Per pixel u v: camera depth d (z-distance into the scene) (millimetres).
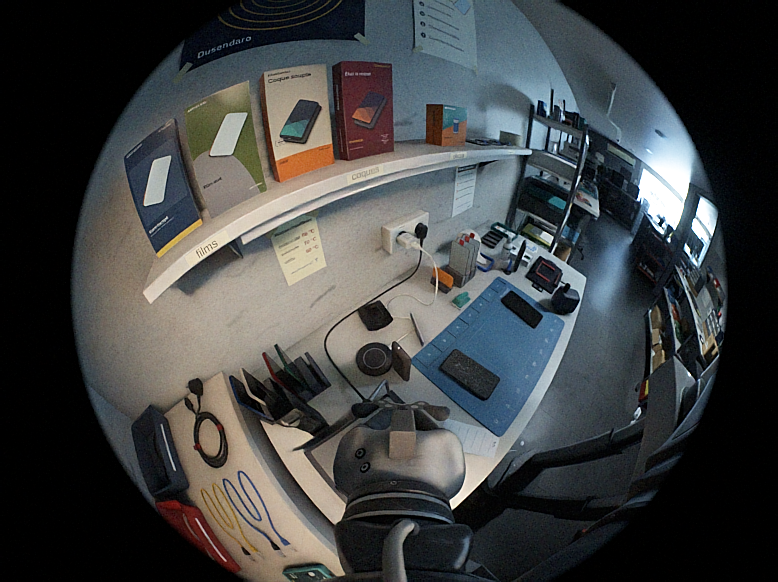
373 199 505
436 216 723
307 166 261
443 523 55
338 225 479
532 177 1162
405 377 473
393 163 283
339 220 473
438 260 809
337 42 186
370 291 697
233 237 184
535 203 1095
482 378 483
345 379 488
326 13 109
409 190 569
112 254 92
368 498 68
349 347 566
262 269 394
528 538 384
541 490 643
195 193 211
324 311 597
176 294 253
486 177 813
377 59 259
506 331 583
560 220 987
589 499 177
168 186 122
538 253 854
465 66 375
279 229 376
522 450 851
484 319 617
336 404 455
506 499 588
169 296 240
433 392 477
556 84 796
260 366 512
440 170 603
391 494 69
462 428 409
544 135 1073
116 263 106
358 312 619
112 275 101
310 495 284
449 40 279
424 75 346
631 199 2720
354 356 548
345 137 262
